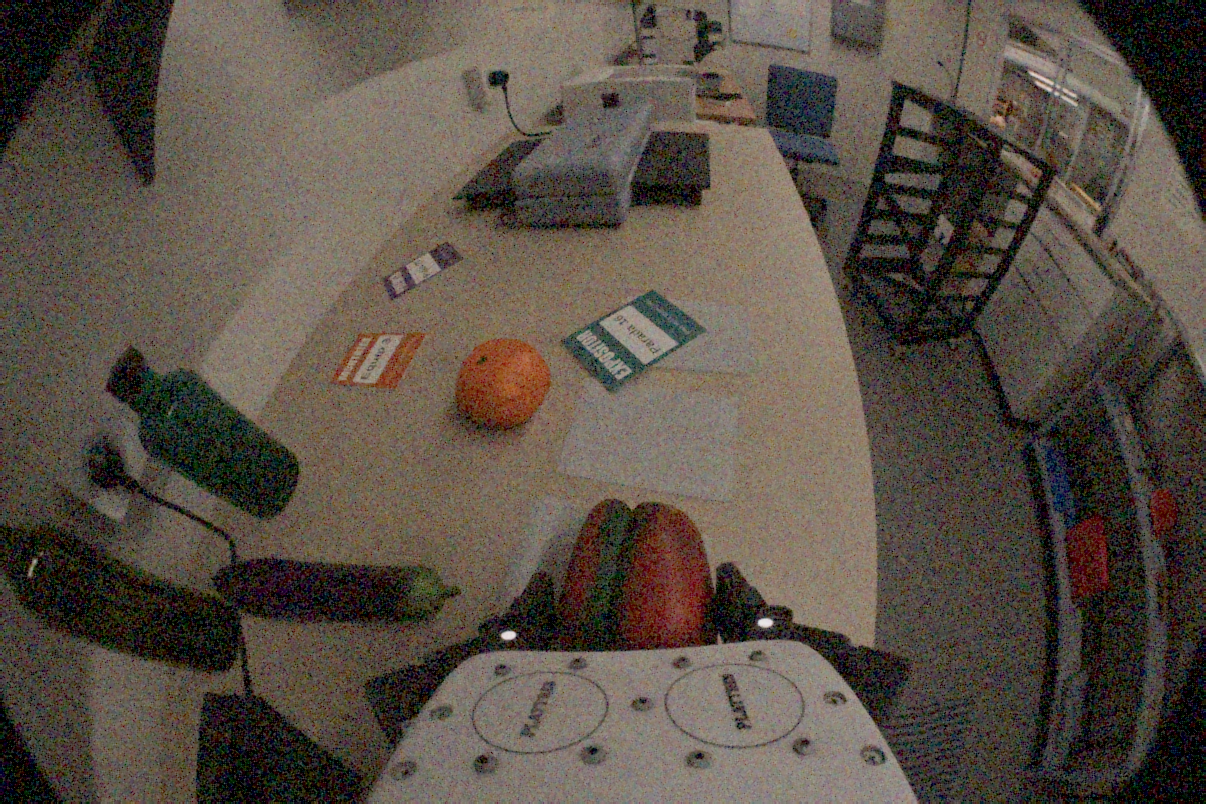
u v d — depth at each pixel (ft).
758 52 5.387
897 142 5.492
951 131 3.857
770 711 0.181
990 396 3.681
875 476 3.510
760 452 0.787
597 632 0.456
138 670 0.470
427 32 1.272
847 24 3.747
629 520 0.564
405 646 0.660
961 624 2.436
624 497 0.780
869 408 3.946
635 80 2.336
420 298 1.261
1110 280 1.110
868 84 4.940
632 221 1.335
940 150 4.358
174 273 0.661
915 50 3.518
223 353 0.925
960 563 2.771
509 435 0.897
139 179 0.404
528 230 1.398
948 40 2.735
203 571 0.787
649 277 1.136
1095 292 1.402
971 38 2.193
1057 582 1.930
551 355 1.012
